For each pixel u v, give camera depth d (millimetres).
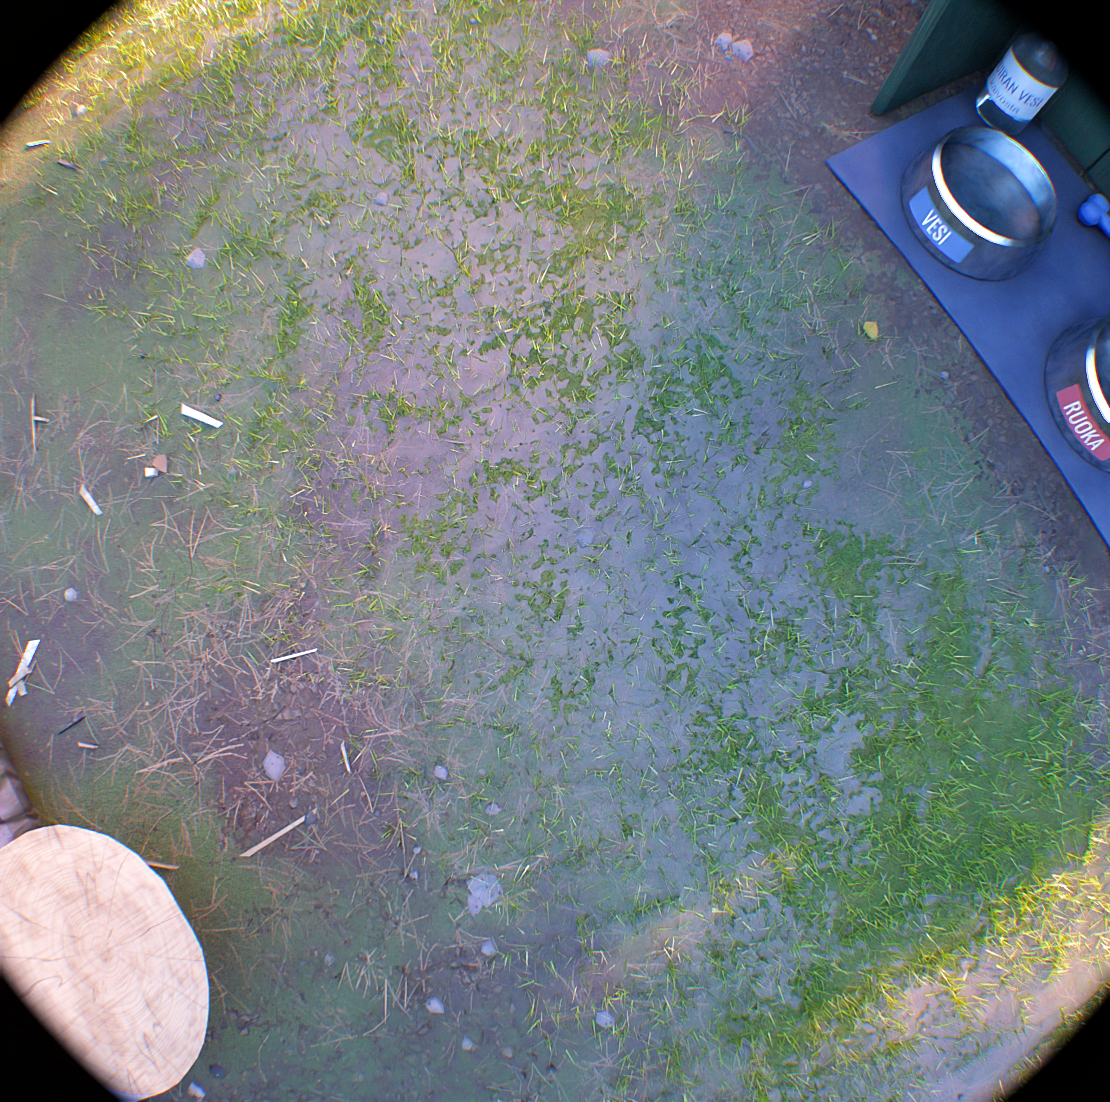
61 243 691
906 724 622
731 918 597
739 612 641
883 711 628
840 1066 575
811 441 668
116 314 678
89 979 377
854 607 643
